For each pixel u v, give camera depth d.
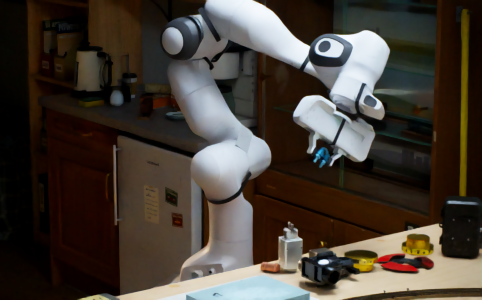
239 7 3.092
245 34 3.081
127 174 5.314
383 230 4.418
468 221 2.934
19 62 7.210
